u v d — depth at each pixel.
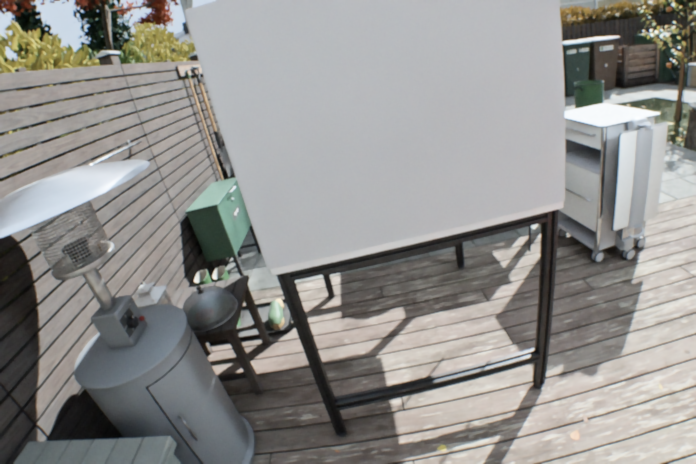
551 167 1.041
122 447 0.927
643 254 2.054
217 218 2.510
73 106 1.575
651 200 1.865
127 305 1.172
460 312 2.035
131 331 1.160
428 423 1.455
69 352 1.300
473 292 2.164
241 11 0.826
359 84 0.917
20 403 1.028
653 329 1.549
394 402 1.593
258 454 1.484
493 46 0.896
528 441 1.267
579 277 2.035
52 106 1.436
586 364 1.500
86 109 1.670
